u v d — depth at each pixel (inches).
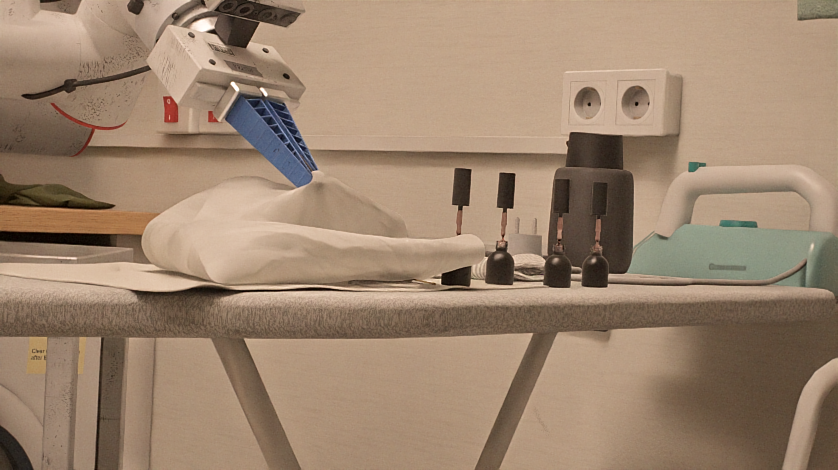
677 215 66.11
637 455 72.47
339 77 86.91
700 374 70.21
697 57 70.72
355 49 86.08
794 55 67.32
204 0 46.17
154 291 35.90
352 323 38.94
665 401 71.47
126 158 100.43
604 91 72.19
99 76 51.05
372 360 84.59
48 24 49.93
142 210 99.12
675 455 71.03
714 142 69.99
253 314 37.67
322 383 87.27
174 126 94.43
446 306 41.01
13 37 48.82
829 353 65.84
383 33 84.60
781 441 67.31
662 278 56.20
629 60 73.31
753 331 68.39
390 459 83.48
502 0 78.81
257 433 43.89
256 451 91.00
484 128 79.44
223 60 46.68
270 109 46.75
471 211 79.91
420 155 82.48
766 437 67.82
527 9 77.67
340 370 86.29
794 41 67.33
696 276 64.27
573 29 75.65
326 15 87.76
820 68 66.45
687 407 70.65
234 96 46.01
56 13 50.81
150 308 36.50
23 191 96.43
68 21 50.62
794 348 66.98
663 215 66.45
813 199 61.90
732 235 63.49
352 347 85.68
